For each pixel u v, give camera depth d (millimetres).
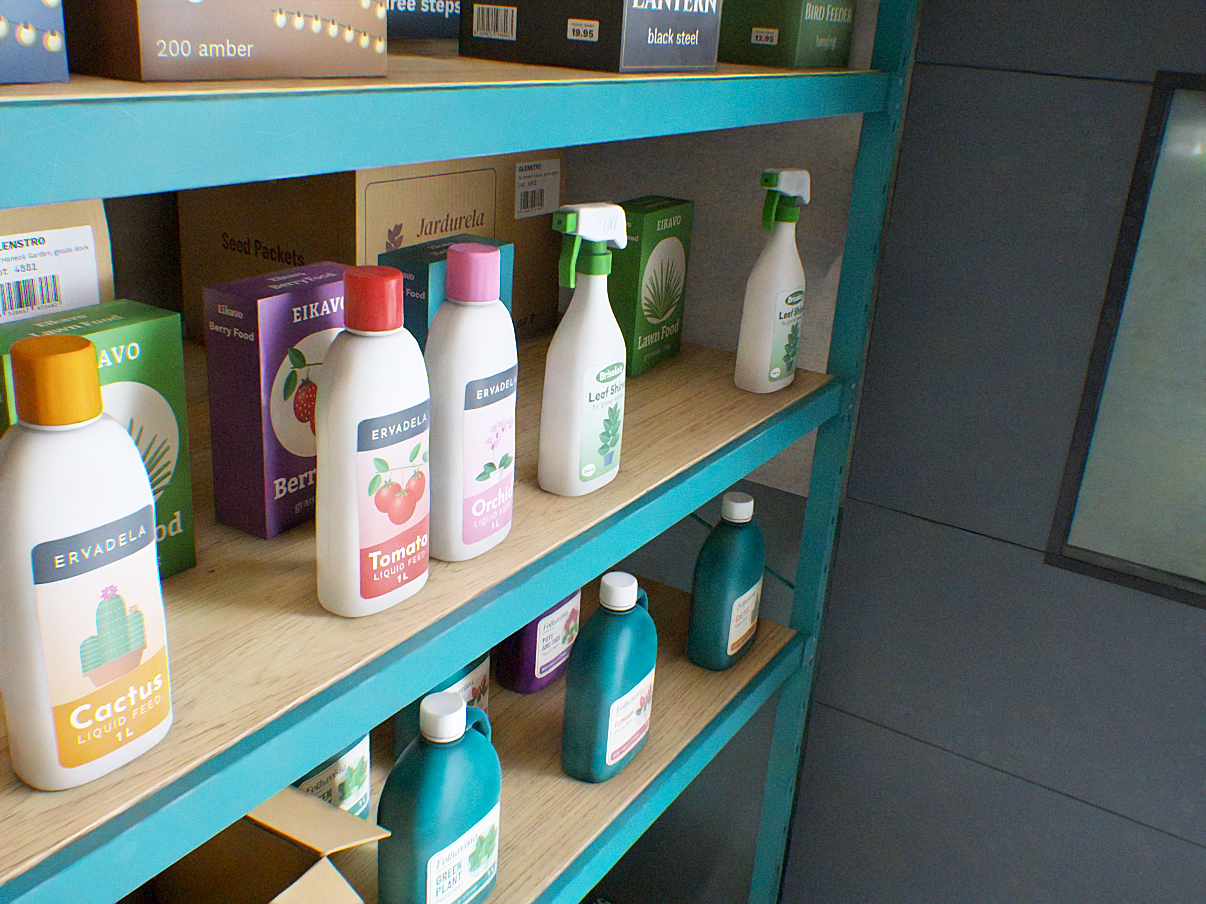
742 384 1414
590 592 1704
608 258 1030
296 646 806
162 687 683
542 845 1190
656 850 2160
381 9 702
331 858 1150
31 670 615
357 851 1162
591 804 1256
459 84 731
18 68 528
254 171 587
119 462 619
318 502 825
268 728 719
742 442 1255
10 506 585
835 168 1621
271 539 956
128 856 630
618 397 1085
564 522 1027
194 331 1440
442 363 882
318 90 633
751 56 1245
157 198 1496
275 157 597
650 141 1763
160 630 673
